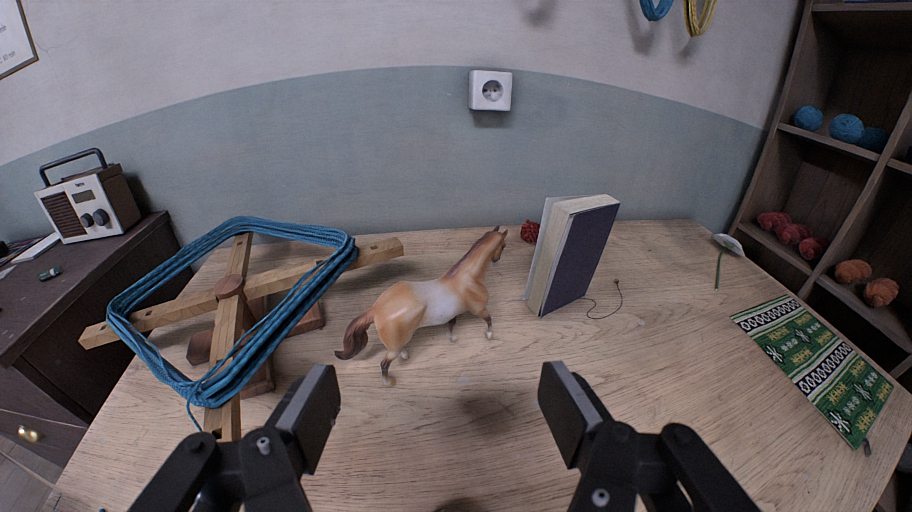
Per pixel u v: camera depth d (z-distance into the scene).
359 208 0.593
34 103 0.265
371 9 0.384
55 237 0.380
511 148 0.573
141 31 0.292
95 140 0.361
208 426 0.172
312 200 0.563
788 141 0.574
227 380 0.189
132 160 0.413
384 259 0.408
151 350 0.204
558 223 0.341
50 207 0.311
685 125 0.584
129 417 0.226
